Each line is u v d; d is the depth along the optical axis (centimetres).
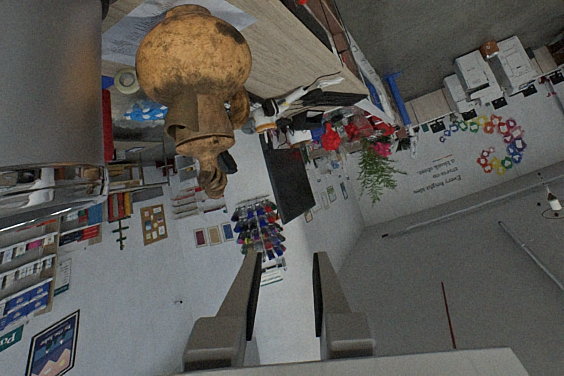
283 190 130.7
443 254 623.0
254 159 343.5
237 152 343.6
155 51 38.3
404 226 968.2
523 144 1055.7
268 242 288.2
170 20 41.1
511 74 560.2
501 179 1048.0
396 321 431.2
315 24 97.4
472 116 862.0
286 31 68.0
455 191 1088.2
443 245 675.3
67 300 402.6
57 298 394.5
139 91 71.6
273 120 117.0
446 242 687.3
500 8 392.1
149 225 562.0
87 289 426.3
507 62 568.7
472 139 1120.7
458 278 495.7
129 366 440.8
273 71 88.6
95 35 33.5
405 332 398.2
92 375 401.8
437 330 380.3
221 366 7.2
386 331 414.5
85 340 405.9
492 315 372.9
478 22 419.8
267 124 115.6
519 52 565.7
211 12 51.9
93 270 441.6
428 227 861.5
